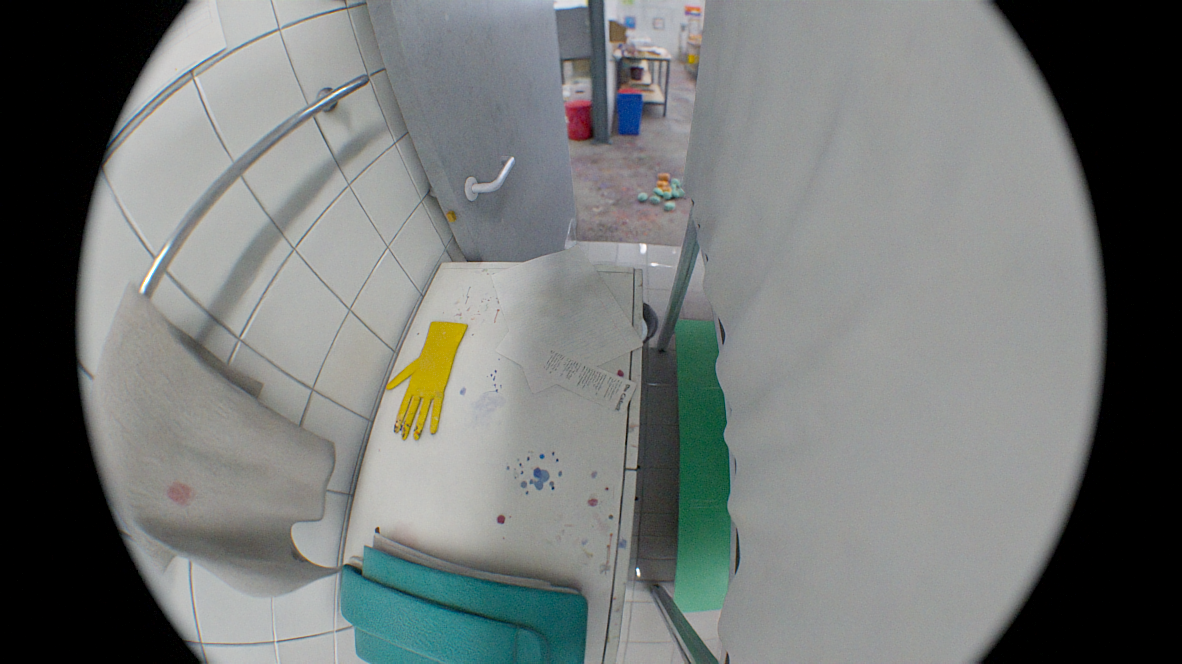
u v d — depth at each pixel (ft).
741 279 1.403
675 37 20.031
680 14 17.830
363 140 1.182
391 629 0.655
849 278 0.589
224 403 0.429
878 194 0.441
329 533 0.981
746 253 1.307
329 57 0.719
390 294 1.663
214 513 0.284
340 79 0.857
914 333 0.369
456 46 1.257
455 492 1.273
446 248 2.284
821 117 0.617
